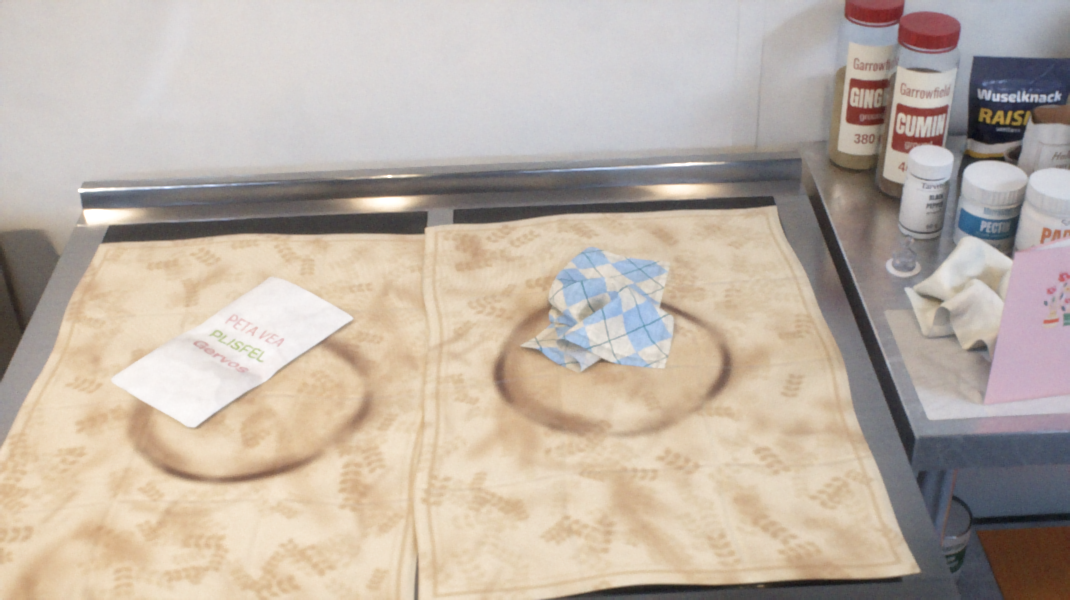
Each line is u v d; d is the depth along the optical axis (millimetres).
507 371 1365
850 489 1207
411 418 1308
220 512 1209
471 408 1318
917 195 1510
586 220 1597
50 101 1690
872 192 1633
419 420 1305
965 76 1708
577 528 1179
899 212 1593
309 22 1640
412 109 1713
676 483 1222
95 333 1442
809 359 1364
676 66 1689
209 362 1382
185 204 1660
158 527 1196
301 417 1316
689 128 1740
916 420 1284
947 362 1354
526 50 1670
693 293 1468
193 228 1615
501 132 1736
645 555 1149
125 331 1443
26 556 1171
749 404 1310
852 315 1426
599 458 1253
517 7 1637
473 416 1308
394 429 1296
